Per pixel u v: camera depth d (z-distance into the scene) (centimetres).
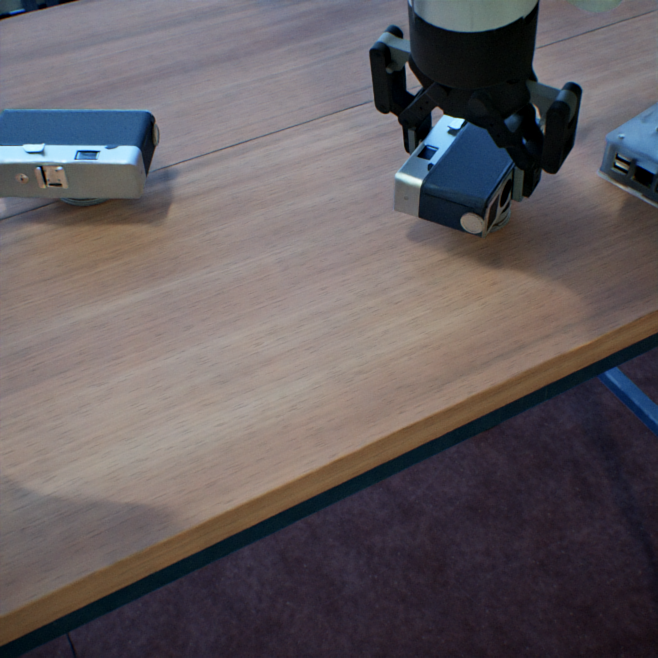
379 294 59.7
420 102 58.7
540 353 55.8
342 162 70.1
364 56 81.4
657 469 176.5
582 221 64.7
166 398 53.7
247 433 51.8
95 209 66.4
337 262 62.0
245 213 65.9
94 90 78.0
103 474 49.9
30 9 262.7
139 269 61.7
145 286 60.5
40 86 78.6
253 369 55.2
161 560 48.0
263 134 73.0
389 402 53.2
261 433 51.7
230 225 64.9
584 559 163.0
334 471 51.0
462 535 166.8
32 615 45.3
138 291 60.2
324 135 72.7
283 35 84.4
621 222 64.5
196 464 50.3
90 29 85.7
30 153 62.3
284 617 156.0
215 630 154.5
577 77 78.4
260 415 52.7
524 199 66.6
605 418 185.5
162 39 84.1
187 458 50.6
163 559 48.0
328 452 50.7
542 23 85.3
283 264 61.9
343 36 84.1
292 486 49.8
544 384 57.0
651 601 157.1
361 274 61.1
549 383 57.3
